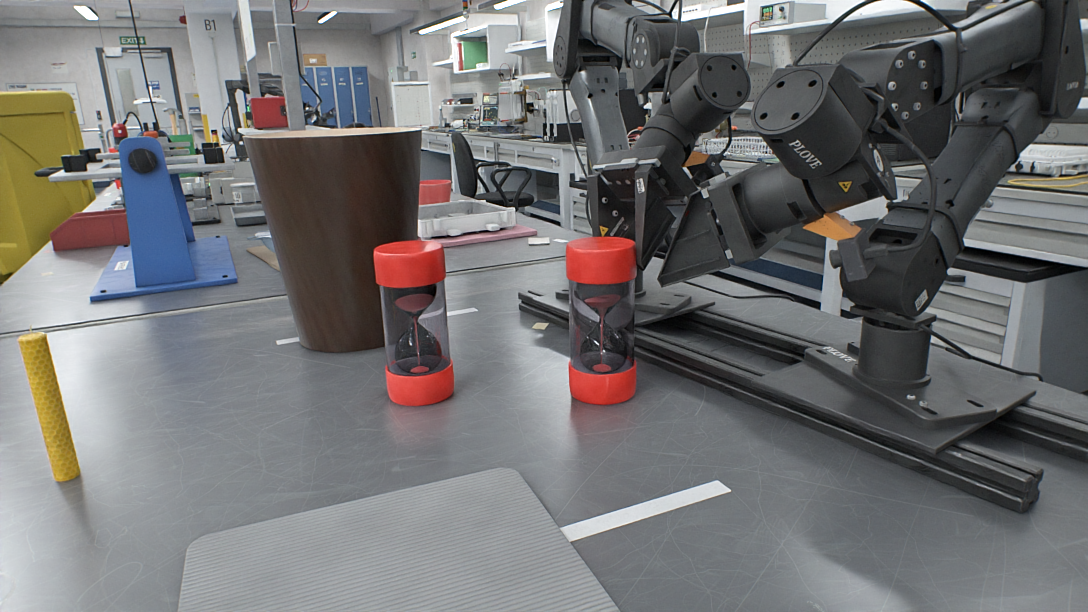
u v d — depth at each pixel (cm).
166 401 80.3
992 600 45.3
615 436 68.7
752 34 392.0
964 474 57.7
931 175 53.7
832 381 70.8
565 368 86.3
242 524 56.2
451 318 107.5
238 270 143.7
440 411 75.5
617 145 97.0
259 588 48.0
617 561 50.3
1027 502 54.2
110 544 54.1
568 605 45.4
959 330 241.7
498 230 171.6
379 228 90.0
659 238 74.8
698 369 80.7
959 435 59.3
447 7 922.6
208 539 53.6
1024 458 62.3
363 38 1252.6
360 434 70.8
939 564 48.9
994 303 228.1
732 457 64.0
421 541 52.5
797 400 67.6
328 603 46.3
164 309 117.4
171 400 80.6
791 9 363.5
